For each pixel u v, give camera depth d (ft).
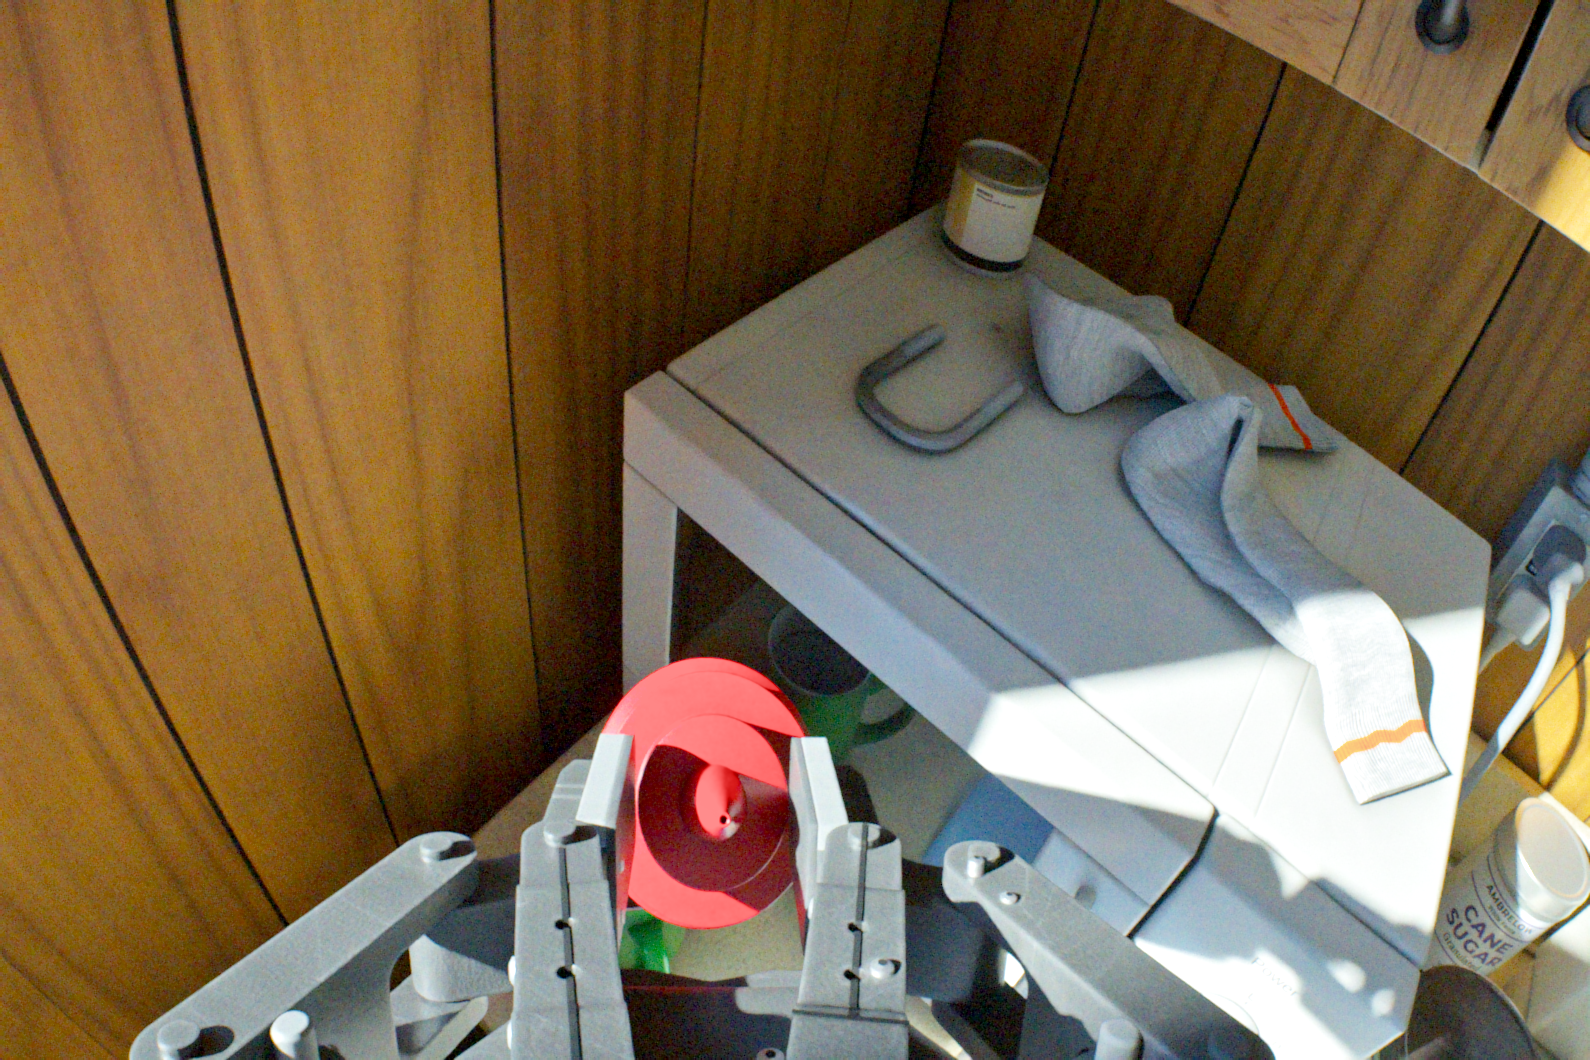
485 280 1.545
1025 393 1.726
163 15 0.892
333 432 1.425
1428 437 1.948
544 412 1.847
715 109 1.808
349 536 1.561
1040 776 1.272
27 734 1.146
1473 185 1.651
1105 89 2.148
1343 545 1.592
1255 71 1.881
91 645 1.193
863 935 0.348
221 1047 0.273
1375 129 1.752
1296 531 1.526
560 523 2.077
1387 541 1.626
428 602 1.826
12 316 0.899
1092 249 2.372
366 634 1.713
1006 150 1.994
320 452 1.421
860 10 2.024
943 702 1.347
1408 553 1.614
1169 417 1.570
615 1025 0.279
